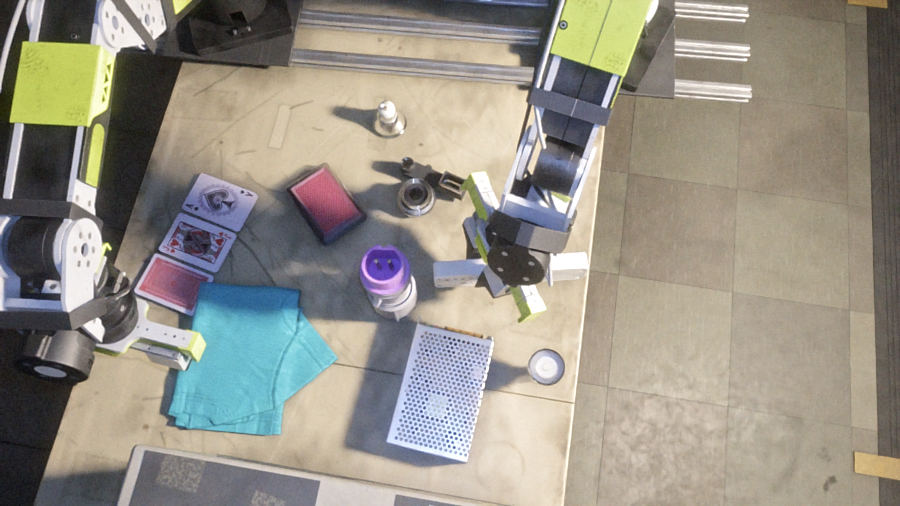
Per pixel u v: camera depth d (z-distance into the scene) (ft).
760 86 6.762
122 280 2.159
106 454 2.809
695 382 5.861
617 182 6.456
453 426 2.705
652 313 6.055
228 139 3.258
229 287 2.973
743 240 6.259
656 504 5.557
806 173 6.462
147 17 2.283
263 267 3.055
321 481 2.001
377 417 2.843
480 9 3.473
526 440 2.806
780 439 5.705
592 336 5.997
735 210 6.353
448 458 2.765
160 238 3.104
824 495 5.563
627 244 6.261
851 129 6.601
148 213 3.143
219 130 3.274
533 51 3.391
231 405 2.836
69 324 1.909
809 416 5.761
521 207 2.261
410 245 3.079
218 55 3.304
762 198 6.387
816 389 5.830
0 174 6.556
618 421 5.767
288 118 3.290
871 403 5.788
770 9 7.045
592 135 2.134
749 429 5.733
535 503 2.730
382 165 3.205
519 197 2.267
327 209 3.078
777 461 5.650
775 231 6.283
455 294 3.005
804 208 6.351
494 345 2.932
